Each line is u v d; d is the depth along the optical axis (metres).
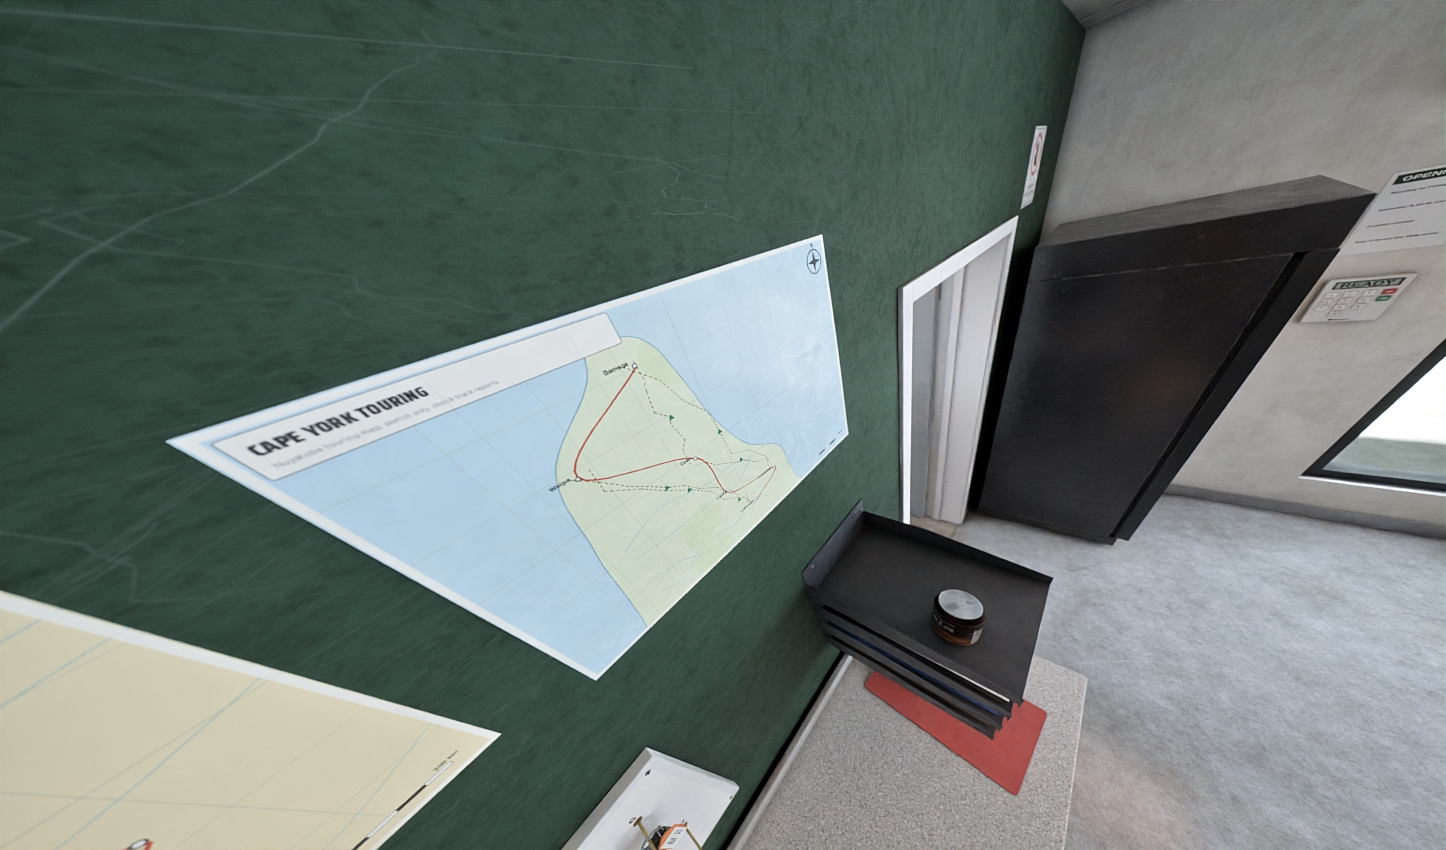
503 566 0.270
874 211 0.529
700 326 0.346
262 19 0.145
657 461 0.352
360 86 0.167
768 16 0.314
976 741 0.813
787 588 0.649
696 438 0.382
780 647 0.696
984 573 0.685
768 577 0.585
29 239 0.125
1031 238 1.497
